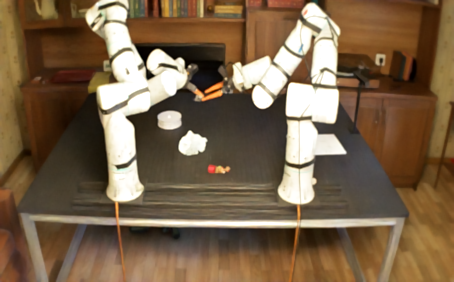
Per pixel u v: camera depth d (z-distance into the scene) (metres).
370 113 3.019
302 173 1.648
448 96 3.407
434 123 3.521
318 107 1.524
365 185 1.879
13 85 3.558
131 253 2.715
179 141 2.258
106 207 1.717
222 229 2.935
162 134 2.329
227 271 2.579
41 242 2.777
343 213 1.701
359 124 3.059
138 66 1.817
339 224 1.725
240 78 1.969
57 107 3.112
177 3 2.928
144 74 1.859
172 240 2.833
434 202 3.145
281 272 2.562
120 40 1.634
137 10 2.968
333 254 2.687
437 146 3.612
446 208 3.066
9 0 3.246
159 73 1.844
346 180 1.919
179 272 2.571
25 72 3.505
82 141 2.258
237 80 1.973
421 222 2.932
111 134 1.601
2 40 3.311
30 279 2.468
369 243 2.764
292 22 2.785
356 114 2.301
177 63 1.952
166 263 2.639
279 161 2.074
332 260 2.638
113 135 1.601
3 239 2.073
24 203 1.754
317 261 2.636
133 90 1.579
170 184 1.825
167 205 1.704
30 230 1.780
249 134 2.329
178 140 2.267
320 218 1.701
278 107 2.657
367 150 2.169
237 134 2.328
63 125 3.176
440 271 2.471
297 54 1.793
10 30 3.353
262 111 2.601
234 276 2.541
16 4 3.260
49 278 2.487
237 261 2.655
